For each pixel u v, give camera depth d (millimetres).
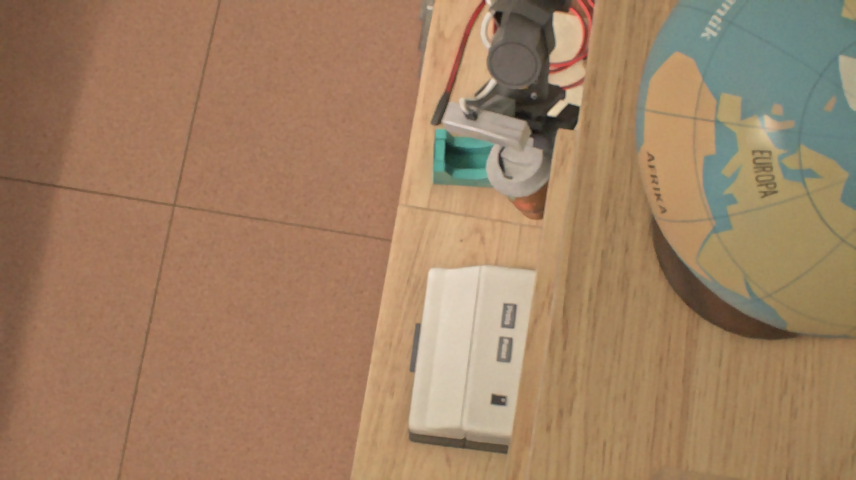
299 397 2868
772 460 1075
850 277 824
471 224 2021
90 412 2857
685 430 1081
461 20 2095
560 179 1515
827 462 1075
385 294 1996
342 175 2979
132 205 2961
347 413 2861
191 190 2969
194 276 2926
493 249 2013
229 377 2876
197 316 2906
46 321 2901
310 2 3071
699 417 1083
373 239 2947
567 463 1074
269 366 2882
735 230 839
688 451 1077
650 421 1082
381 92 3023
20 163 2982
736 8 837
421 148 2047
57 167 2980
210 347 2891
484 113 1630
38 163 2982
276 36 3052
